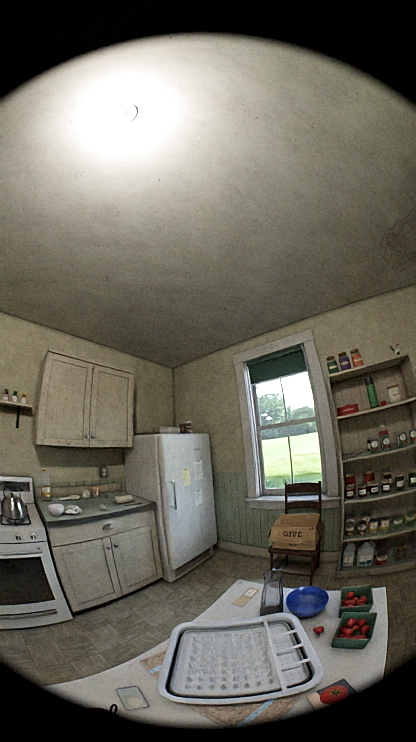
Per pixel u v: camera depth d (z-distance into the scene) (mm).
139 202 725
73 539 866
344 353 1441
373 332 1422
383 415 1260
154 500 1525
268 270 1269
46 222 657
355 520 1169
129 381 1956
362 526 971
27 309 1272
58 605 495
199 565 1553
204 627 284
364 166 392
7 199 400
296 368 1901
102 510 1158
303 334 1861
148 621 698
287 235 964
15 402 1125
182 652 187
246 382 2205
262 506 1752
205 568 1490
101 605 766
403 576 488
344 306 1634
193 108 279
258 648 183
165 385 2803
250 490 1874
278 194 703
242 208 807
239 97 219
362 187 520
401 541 797
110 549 1008
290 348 1964
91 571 843
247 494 1902
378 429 1266
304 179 588
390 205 544
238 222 897
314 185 608
